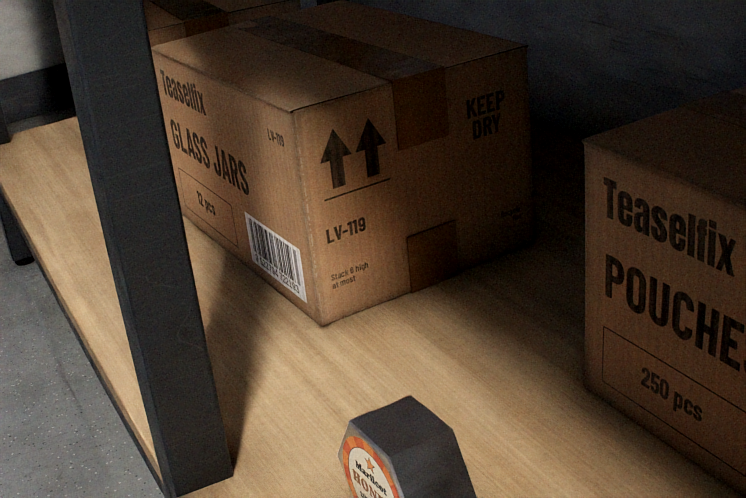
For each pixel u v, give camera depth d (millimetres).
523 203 836
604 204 578
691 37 899
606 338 615
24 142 1343
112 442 999
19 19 2071
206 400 595
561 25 1082
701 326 528
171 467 603
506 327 740
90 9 486
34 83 2126
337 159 735
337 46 848
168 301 562
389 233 781
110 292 887
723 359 517
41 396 1097
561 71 1109
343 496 591
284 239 790
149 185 533
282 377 722
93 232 1018
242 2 1089
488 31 1222
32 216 1084
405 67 761
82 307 867
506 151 808
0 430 1044
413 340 743
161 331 566
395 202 773
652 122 588
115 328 824
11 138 1370
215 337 788
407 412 541
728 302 503
